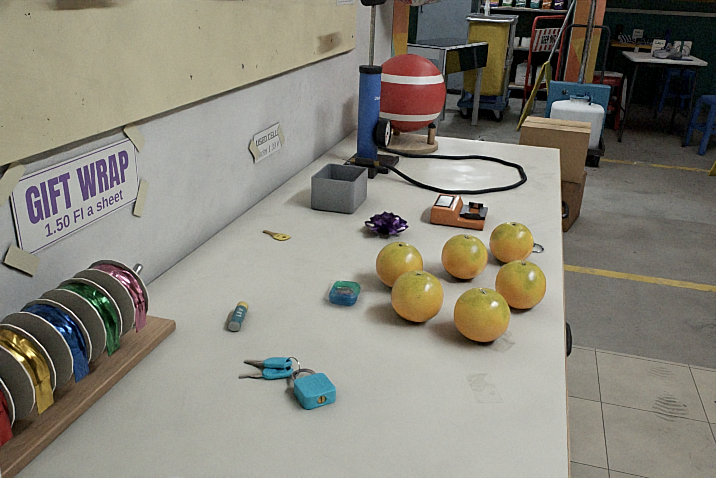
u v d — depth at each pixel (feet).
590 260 10.577
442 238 3.398
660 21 23.497
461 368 2.275
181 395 2.070
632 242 11.388
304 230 3.427
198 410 2.003
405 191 4.113
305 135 4.469
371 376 2.208
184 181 2.970
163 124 2.736
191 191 3.046
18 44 1.865
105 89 2.267
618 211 12.910
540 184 4.369
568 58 17.260
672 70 22.699
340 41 4.786
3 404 1.635
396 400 2.089
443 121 20.299
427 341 2.434
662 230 12.006
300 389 2.042
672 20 23.381
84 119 2.183
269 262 3.036
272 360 2.218
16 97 1.885
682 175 15.562
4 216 1.963
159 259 2.855
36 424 1.853
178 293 2.713
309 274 2.932
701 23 23.166
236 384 2.136
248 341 2.385
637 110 23.394
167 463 1.785
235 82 3.228
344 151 4.975
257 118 3.655
